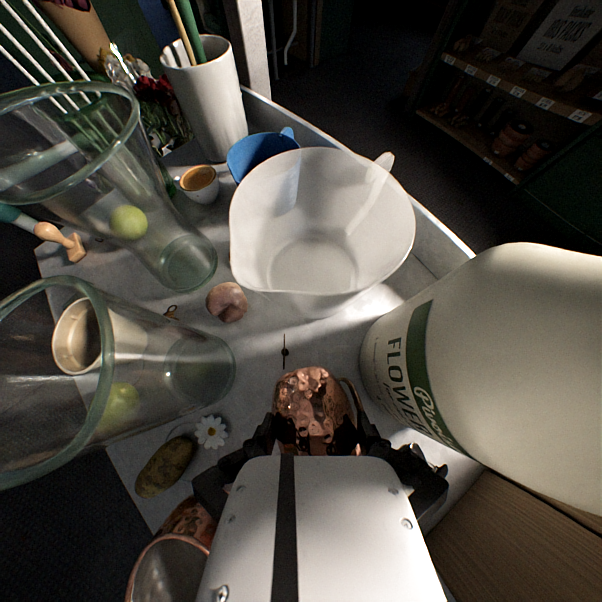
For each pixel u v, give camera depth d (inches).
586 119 37.89
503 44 44.30
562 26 39.70
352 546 2.54
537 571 5.44
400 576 2.16
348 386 10.15
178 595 5.79
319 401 7.06
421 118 66.11
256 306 11.42
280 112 12.35
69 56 6.73
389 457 5.13
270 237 12.58
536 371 2.73
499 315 3.30
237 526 3.00
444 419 4.20
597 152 39.05
